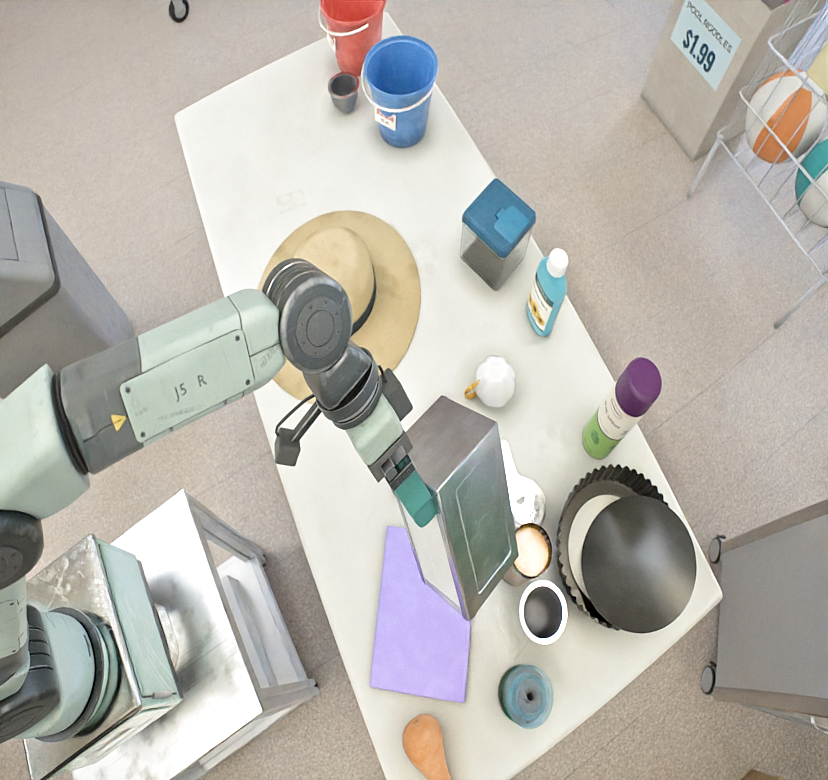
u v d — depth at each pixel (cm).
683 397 176.3
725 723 141.0
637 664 82.6
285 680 138.4
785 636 112.0
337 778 142.5
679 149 214.9
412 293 107.0
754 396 175.2
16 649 48.2
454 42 241.0
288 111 127.3
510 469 94.7
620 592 82.7
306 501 94.5
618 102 225.0
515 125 220.8
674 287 191.3
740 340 182.8
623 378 76.1
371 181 118.1
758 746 138.3
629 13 247.7
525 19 246.3
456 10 249.9
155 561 101.1
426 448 59.7
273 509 169.8
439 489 54.5
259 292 44.4
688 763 138.3
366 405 49.3
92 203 218.3
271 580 162.3
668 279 192.5
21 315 126.0
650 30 242.9
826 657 98.4
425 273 109.3
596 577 85.7
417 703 82.6
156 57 250.0
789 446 168.3
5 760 145.2
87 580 76.6
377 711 82.4
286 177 119.8
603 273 194.2
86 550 78.2
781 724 139.8
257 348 41.4
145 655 79.2
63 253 144.1
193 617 97.3
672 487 166.0
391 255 109.9
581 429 96.8
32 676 56.9
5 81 253.6
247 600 145.9
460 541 59.1
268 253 112.8
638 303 189.4
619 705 145.1
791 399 174.1
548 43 239.6
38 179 226.3
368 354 50.6
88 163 227.2
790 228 199.4
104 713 70.0
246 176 120.6
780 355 180.1
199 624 96.9
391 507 93.6
